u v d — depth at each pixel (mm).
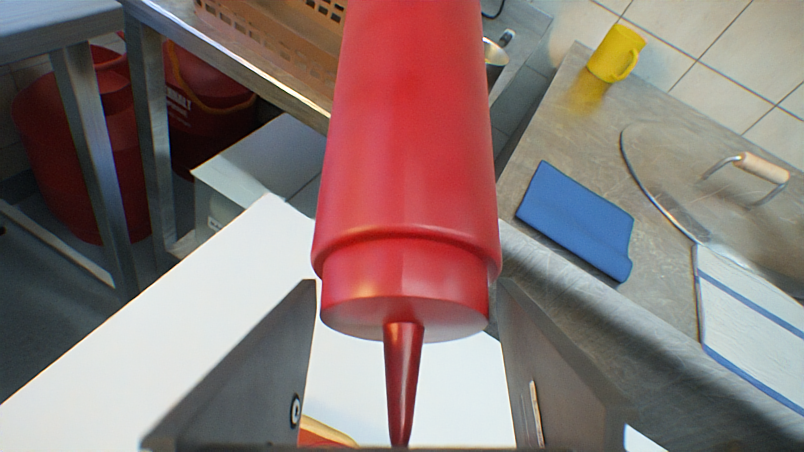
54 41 503
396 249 102
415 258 101
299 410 110
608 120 797
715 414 539
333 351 435
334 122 131
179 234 1386
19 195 1264
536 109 735
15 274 1148
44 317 1108
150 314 398
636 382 566
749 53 932
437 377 456
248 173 1026
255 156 1069
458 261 104
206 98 1250
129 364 366
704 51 964
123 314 390
